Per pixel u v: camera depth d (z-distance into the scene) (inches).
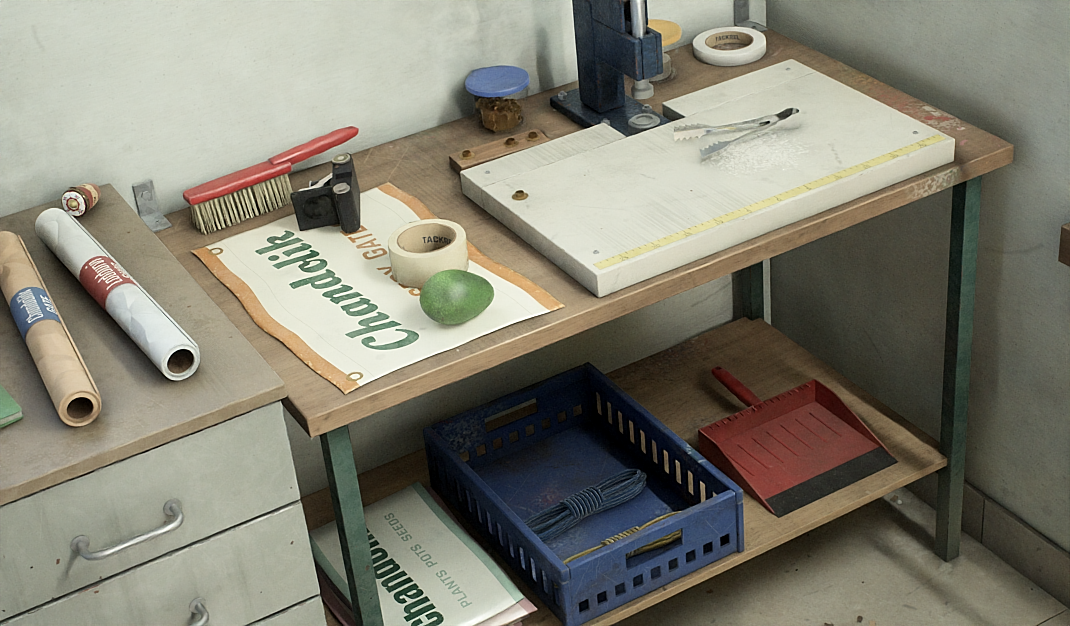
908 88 104.43
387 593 99.33
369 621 88.28
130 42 93.16
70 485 73.06
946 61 100.45
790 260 123.03
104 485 73.94
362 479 111.76
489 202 93.99
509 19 104.95
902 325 113.54
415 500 106.61
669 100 101.72
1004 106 97.35
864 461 108.16
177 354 78.35
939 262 107.66
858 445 109.70
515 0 104.57
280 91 99.10
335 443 82.09
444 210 95.44
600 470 109.91
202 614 78.52
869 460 108.23
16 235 87.74
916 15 101.42
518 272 88.83
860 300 116.90
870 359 118.29
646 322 121.93
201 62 95.80
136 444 73.58
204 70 96.10
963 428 106.87
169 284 84.73
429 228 90.14
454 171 99.45
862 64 107.66
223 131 98.36
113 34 92.47
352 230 93.80
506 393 118.10
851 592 110.66
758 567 113.57
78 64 92.21
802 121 97.67
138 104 94.97
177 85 95.67
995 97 97.76
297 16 97.58
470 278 84.04
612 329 120.55
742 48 108.84
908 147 93.69
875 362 117.88
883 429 111.19
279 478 78.60
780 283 125.32
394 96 103.16
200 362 78.27
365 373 81.82
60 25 90.77
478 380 116.29
